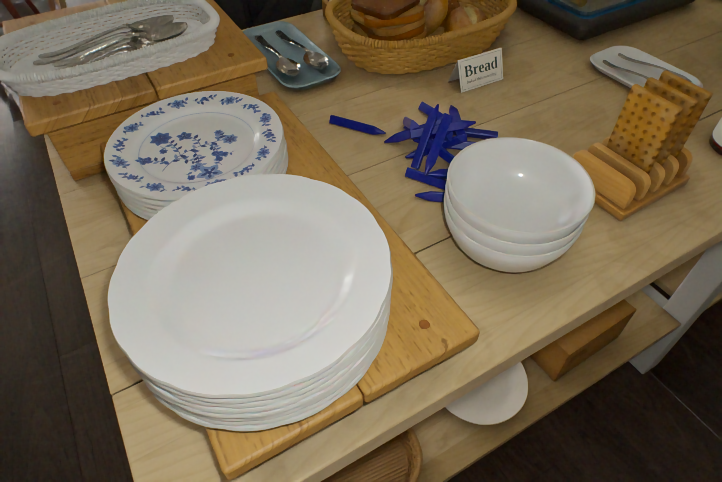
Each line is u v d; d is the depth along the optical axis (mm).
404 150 713
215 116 591
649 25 958
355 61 864
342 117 748
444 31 941
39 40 685
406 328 444
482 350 499
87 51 685
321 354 344
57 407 1281
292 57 883
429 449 965
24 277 1564
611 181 609
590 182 519
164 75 649
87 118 610
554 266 569
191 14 745
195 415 365
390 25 820
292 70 847
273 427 367
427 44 795
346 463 450
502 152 579
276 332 371
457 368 486
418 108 777
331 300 389
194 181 513
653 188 625
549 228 541
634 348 1104
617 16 913
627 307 1045
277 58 881
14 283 1549
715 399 1274
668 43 911
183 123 583
